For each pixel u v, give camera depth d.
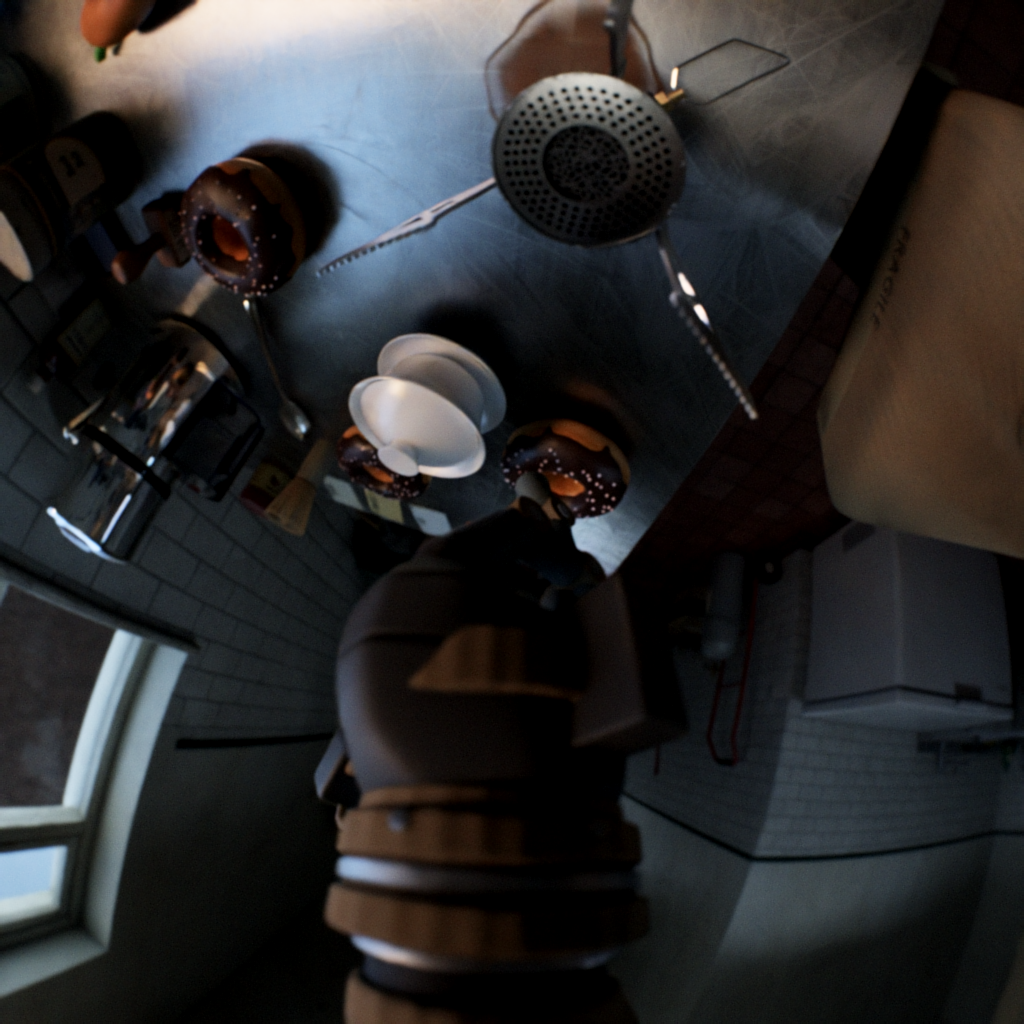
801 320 0.914
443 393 0.230
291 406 0.412
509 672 0.066
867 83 0.062
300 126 0.146
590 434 0.285
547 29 0.091
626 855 0.050
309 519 1.099
